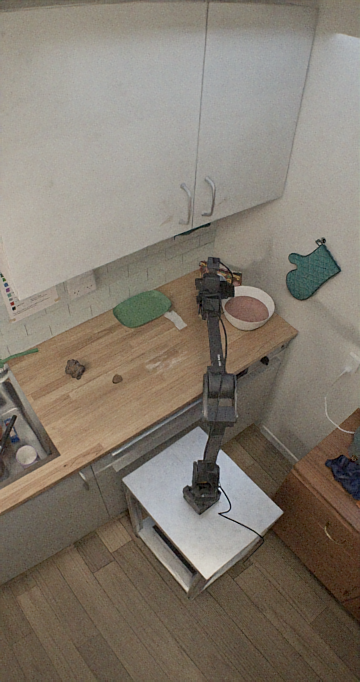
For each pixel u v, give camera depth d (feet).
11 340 5.182
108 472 5.151
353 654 5.271
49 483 4.226
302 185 4.612
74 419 4.784
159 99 3.009
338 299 4.993
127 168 3.303
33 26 2.064
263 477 7.432
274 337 5.793
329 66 3.499
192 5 2.554
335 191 4.270
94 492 5.301
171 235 4.194
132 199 3.565
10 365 5.265
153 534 6.193
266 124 3.924
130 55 2.588
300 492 4.896
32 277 3.426
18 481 4.208
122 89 2.757
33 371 5.220
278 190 4.814
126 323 5.828
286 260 5.449
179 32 2.664
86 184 3.160
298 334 5.935
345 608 5.771
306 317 5.634
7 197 2.789
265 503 4.520
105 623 5.574
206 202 4.187
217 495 4.225
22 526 4.657
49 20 2.093
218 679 5.060
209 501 4.300
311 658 5.254
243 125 3.750
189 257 6.423
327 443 5.049
